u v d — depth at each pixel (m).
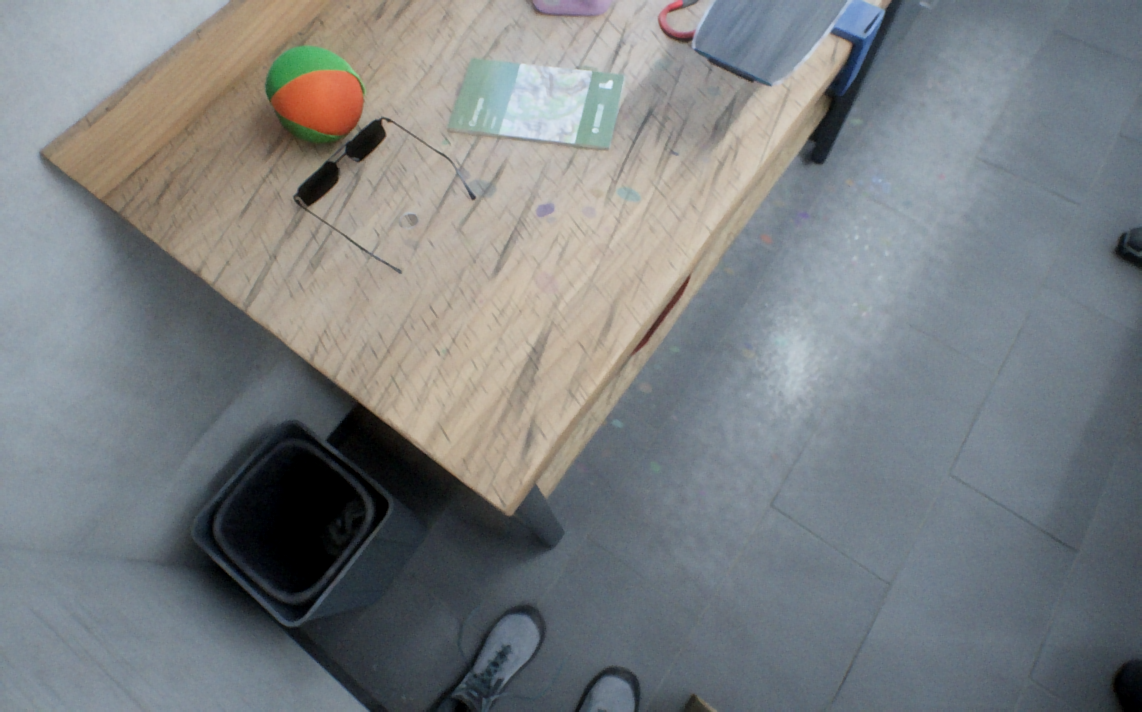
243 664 1.033
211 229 0.675
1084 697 1.237
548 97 0.720
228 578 1.320
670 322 1.381
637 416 1.503
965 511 1.384
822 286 1.616
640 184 0.672
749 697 1.263
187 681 0.877
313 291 0.638
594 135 0.695
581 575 1.369
